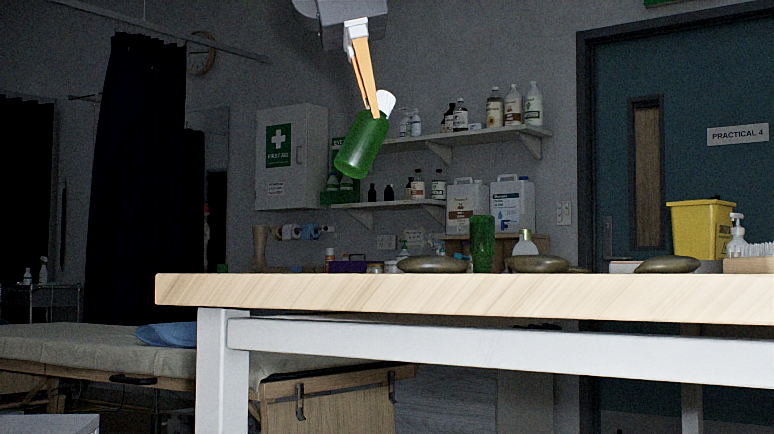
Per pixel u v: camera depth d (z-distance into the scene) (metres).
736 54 3.861
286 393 2.229
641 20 4.036
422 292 0.696
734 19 3.848
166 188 4.732
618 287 0.600
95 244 4.565
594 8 4.185
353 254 4.705
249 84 5.566
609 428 4.102
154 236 4.624
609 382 4.117
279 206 5.062
